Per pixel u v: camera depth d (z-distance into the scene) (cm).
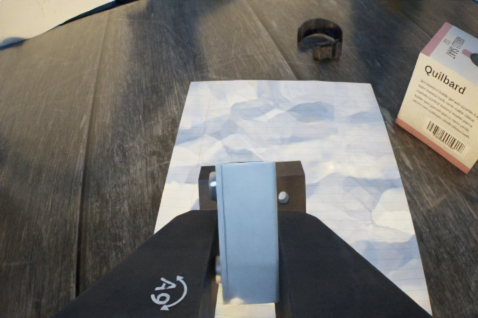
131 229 23.2
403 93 30.4
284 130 28.2
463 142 22.3
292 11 43.1
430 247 20.0
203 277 7.1
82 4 50.7
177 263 7.6
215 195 8.7
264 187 7.8
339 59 34.7
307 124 28.5
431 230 20.8
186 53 37.8
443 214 21.4
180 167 26.6
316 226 9.4
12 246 22.7
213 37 39.7
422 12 42.5
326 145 26.6
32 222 24.1
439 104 22.7
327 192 23.7
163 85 34.1
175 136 29.0
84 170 27.4
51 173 27.5
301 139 27.4
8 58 45.3
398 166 24.7
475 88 19.2
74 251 22.3
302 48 36.6
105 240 22.7
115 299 6.2
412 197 22.7
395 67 33.4
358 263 7.4
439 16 41.8
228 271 7.9
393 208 22.3
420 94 23.8
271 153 26.7
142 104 32.4
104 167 27.4
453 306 17.1
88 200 25.2
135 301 6.2
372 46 36.3
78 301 6.0
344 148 26.4
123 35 43.2
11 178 27.6
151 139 29.0
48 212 24.7
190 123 29.8
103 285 6.6
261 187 7.8
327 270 7.2
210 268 8.1
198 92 32.6
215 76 34.2
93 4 51.8
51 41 46.1
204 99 31.8
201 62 36.2
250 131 28.5
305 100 30.5
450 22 40.6
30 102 35.6
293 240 8.6
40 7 46.3
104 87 35.2
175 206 24.2
